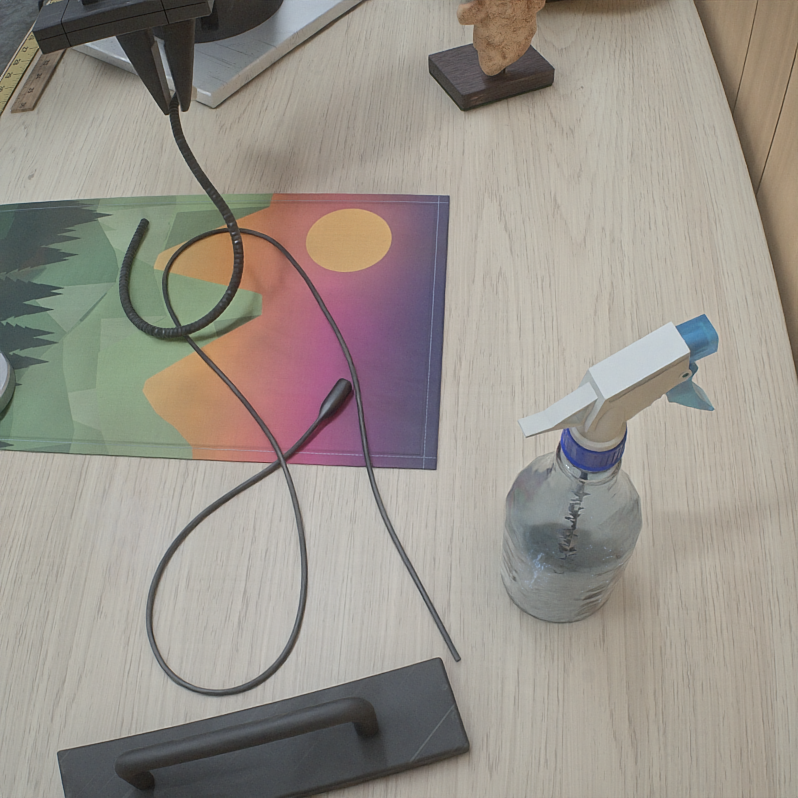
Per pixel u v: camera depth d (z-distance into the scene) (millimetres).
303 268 739
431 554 610
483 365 686
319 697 545
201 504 634
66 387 688
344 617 589
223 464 650
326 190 788
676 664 563
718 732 537
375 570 605
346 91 861
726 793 516
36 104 886
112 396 682
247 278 736
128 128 850
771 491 623
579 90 854
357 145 818
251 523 625
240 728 485
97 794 512
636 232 753
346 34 914
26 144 850
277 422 664
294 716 488
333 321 705
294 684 566
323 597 596
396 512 626
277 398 675
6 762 537
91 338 711
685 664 562
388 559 609
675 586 591
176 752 478
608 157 802
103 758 525
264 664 573
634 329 700
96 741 546
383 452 649
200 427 664
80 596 599
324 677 568
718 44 901
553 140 815
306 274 736
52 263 757
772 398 664
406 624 585
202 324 691
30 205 798
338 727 535
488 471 640
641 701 551
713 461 638
